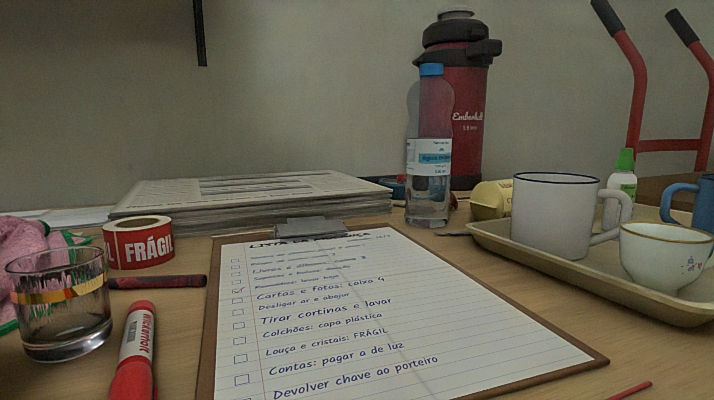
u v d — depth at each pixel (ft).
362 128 2.874
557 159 3.771
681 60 4.252
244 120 2.525
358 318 0.856
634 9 3.796
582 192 1.148
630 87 3.998
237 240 1.450
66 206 2.223
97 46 2.136
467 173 2.552
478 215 1.736
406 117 3.005
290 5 2.501
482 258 1.283
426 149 1.569
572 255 1.195
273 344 0.755
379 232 1.533
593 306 0.944
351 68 2.749
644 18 3.879
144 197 1.698
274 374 0.666
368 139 2.911
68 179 2.202
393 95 2.923
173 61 2.297
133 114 2.268
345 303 0.926
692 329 0.837
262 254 1.288
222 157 2.515
